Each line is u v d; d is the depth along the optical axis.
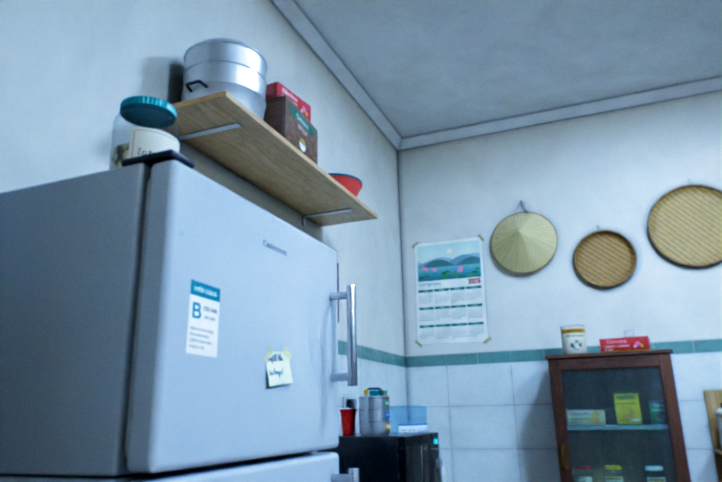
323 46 3.145
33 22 1.494
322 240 2.933
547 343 3.597
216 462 0.911
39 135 1.469
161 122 1.243
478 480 3.547
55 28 1.556
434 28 3.053
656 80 3.583
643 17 3.002
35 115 1.465
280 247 1.175
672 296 3.405
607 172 3.716
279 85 2.202
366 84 3.558
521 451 3.498
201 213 0.949
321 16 2.943
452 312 3.864
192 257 0.914
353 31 3.063
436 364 3.816
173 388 0.838
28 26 1.478
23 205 1.009
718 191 3.427
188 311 0.889
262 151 2.080
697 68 3.465
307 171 2.259
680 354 3.315
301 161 2.169
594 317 3.534
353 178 2.659
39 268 0.957
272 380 1.078
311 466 1.181
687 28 3.097
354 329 1.319
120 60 1.767
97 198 0.947
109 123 1.694
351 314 1.326
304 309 1.237
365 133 3.724
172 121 1.226
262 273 1.099
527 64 3.388
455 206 4.040
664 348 3.352
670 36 3.161
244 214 1.067
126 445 0.822
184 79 1.930
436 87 3.607
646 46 3.244
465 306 3.840
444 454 3.658
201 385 0.896
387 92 3.652
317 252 1.329
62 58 1.565
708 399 3.201
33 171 1.440
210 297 0.942
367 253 3.493
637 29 3.097
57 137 1.519
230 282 1.000
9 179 1.377
